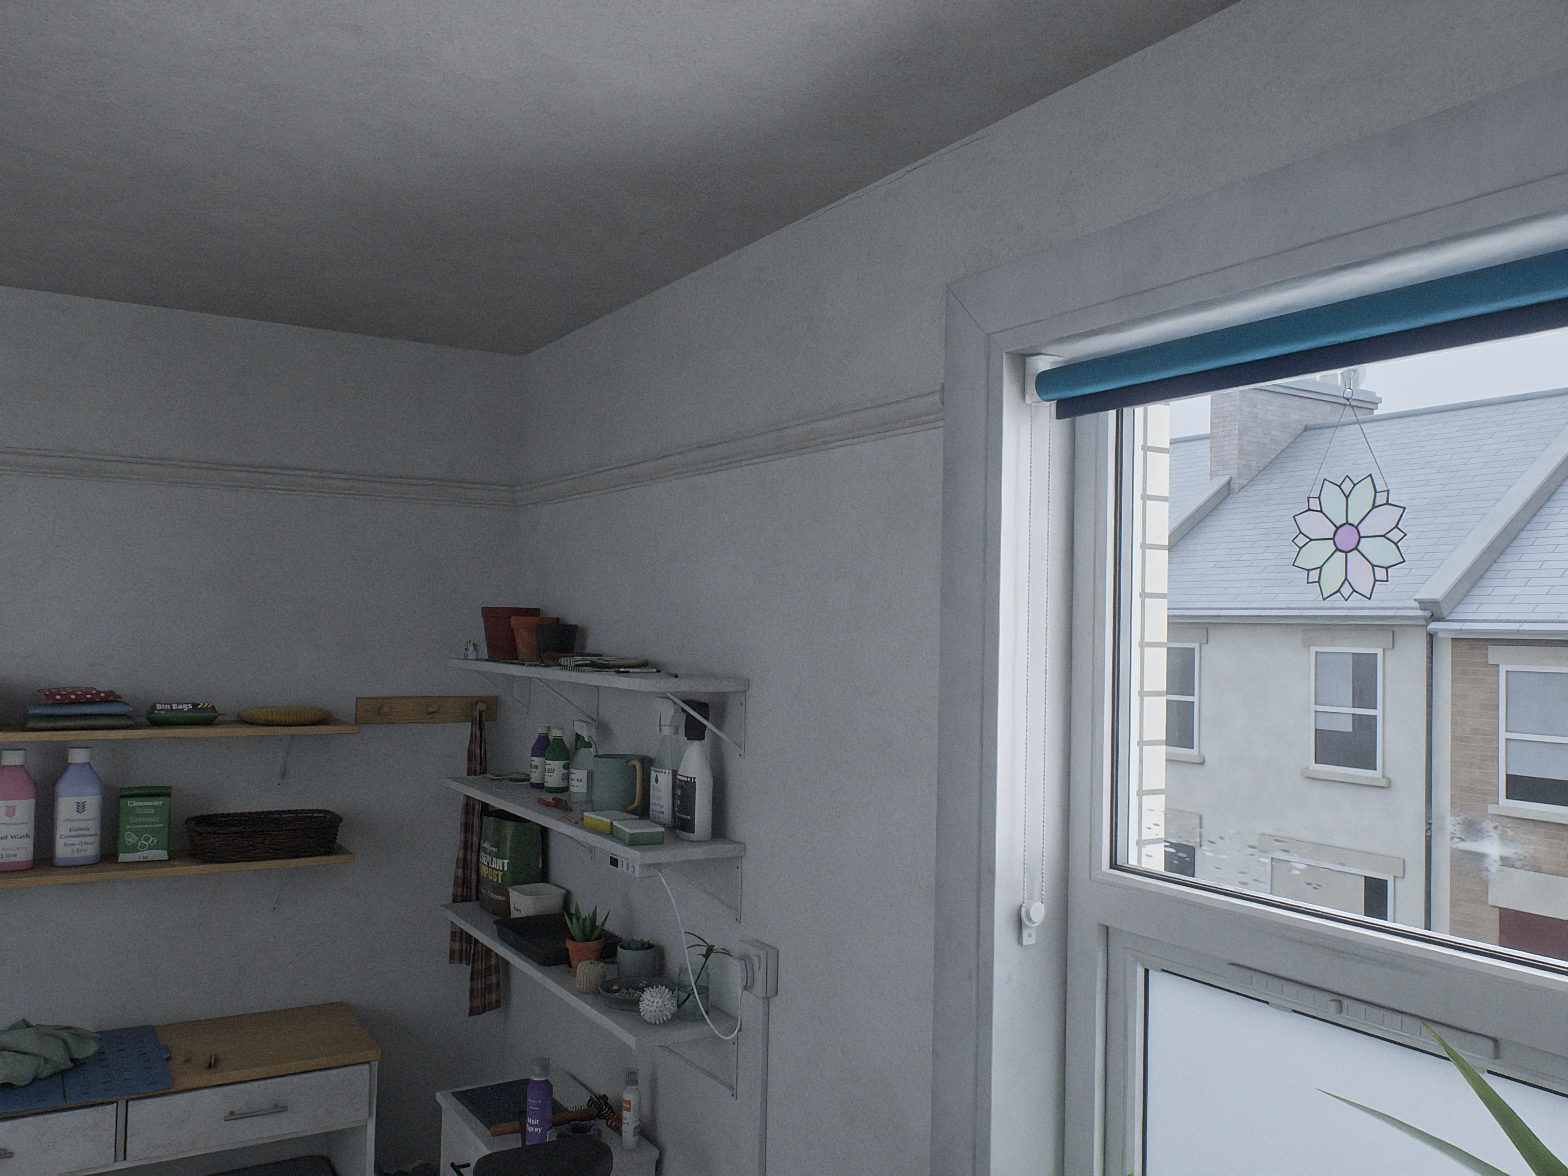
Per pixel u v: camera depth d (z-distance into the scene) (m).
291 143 1.981
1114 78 1.640
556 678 2.643
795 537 2.270
